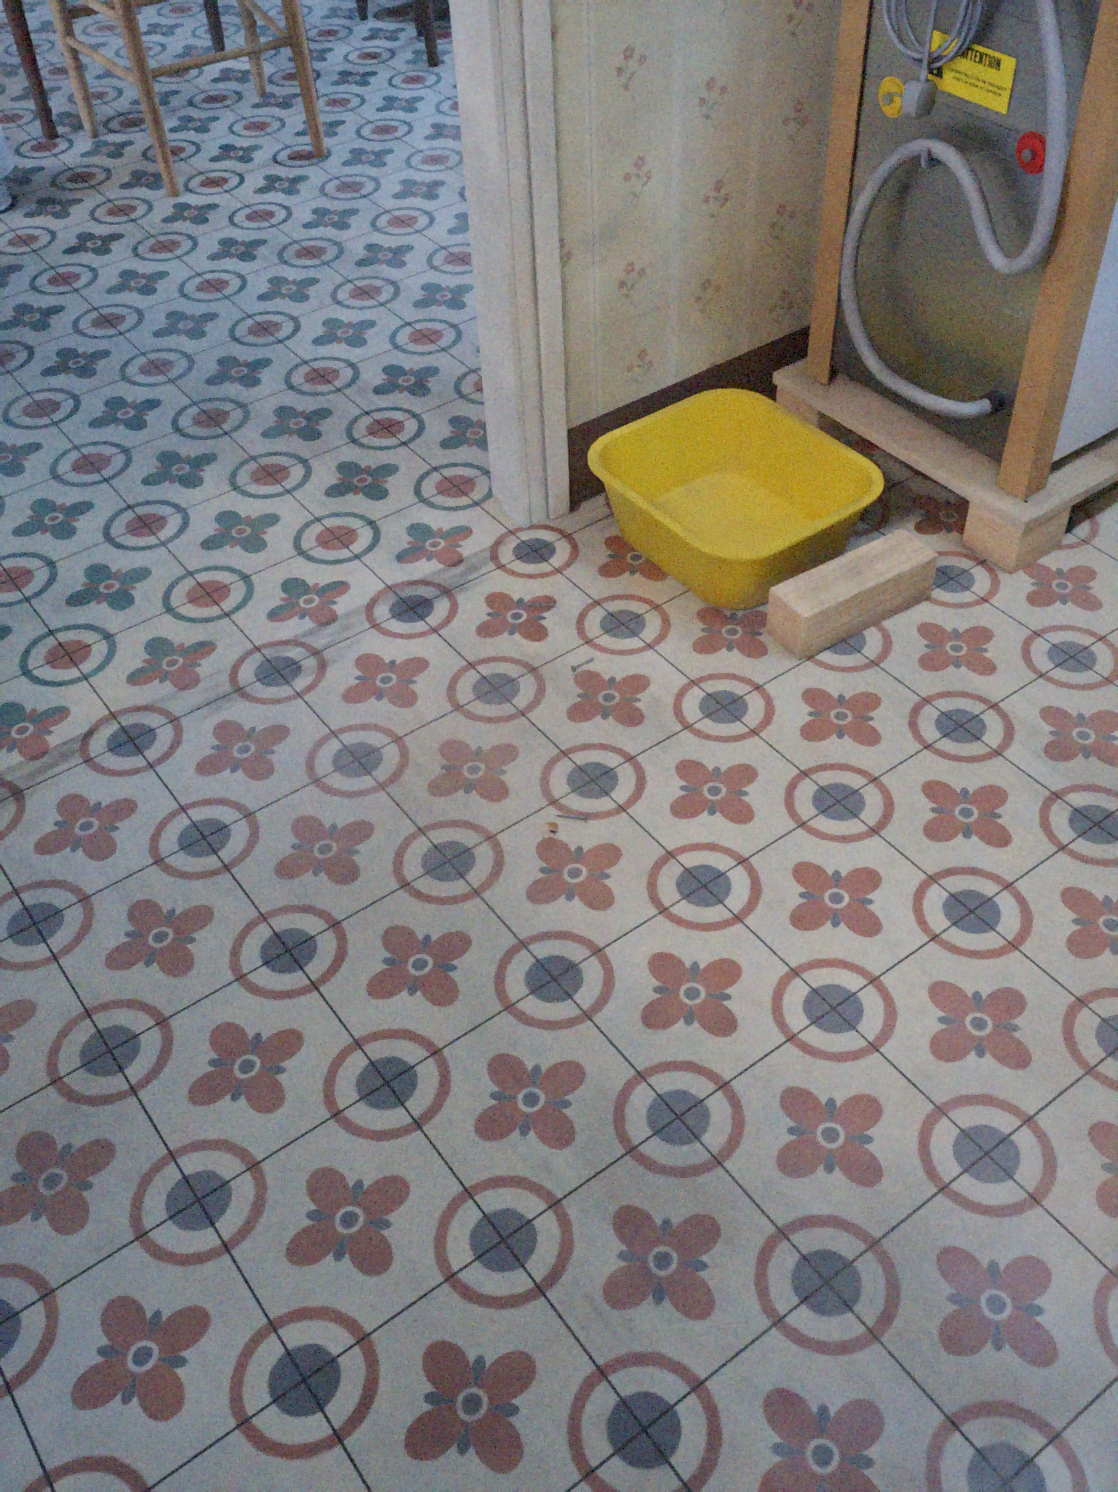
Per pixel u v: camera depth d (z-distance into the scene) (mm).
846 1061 1369
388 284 2521
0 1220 1281
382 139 2976
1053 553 1916
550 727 1709
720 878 1535
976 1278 1214
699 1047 1385
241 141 2992
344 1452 1131
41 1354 1194
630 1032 1400
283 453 2149
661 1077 1363
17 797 1655
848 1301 1204
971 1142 1304
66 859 1585
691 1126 1325
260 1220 1273
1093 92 1507
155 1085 1375
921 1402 1144
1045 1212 1254
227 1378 1175
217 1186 1297
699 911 1504
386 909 1519
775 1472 1110
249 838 1598
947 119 1684
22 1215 1284
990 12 1571
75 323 2456
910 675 1754
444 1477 1115
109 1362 1188
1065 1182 1274
